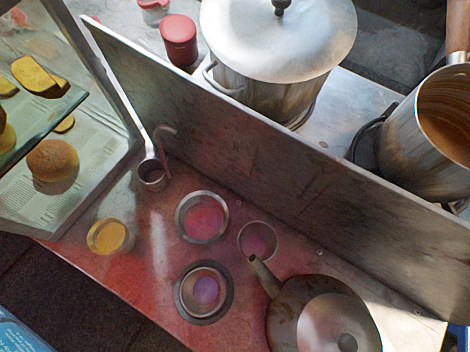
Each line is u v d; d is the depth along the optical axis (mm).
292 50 380
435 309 486
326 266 535
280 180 396
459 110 468
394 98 567
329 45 387
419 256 359
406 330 505
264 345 488
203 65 581
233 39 385
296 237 550
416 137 367
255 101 428
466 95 444
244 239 545
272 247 489
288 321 411
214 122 360
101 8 737
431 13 1961
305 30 392
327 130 537
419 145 367
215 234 546
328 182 327
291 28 392
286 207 474
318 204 393
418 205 269
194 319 463
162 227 550
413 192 428
